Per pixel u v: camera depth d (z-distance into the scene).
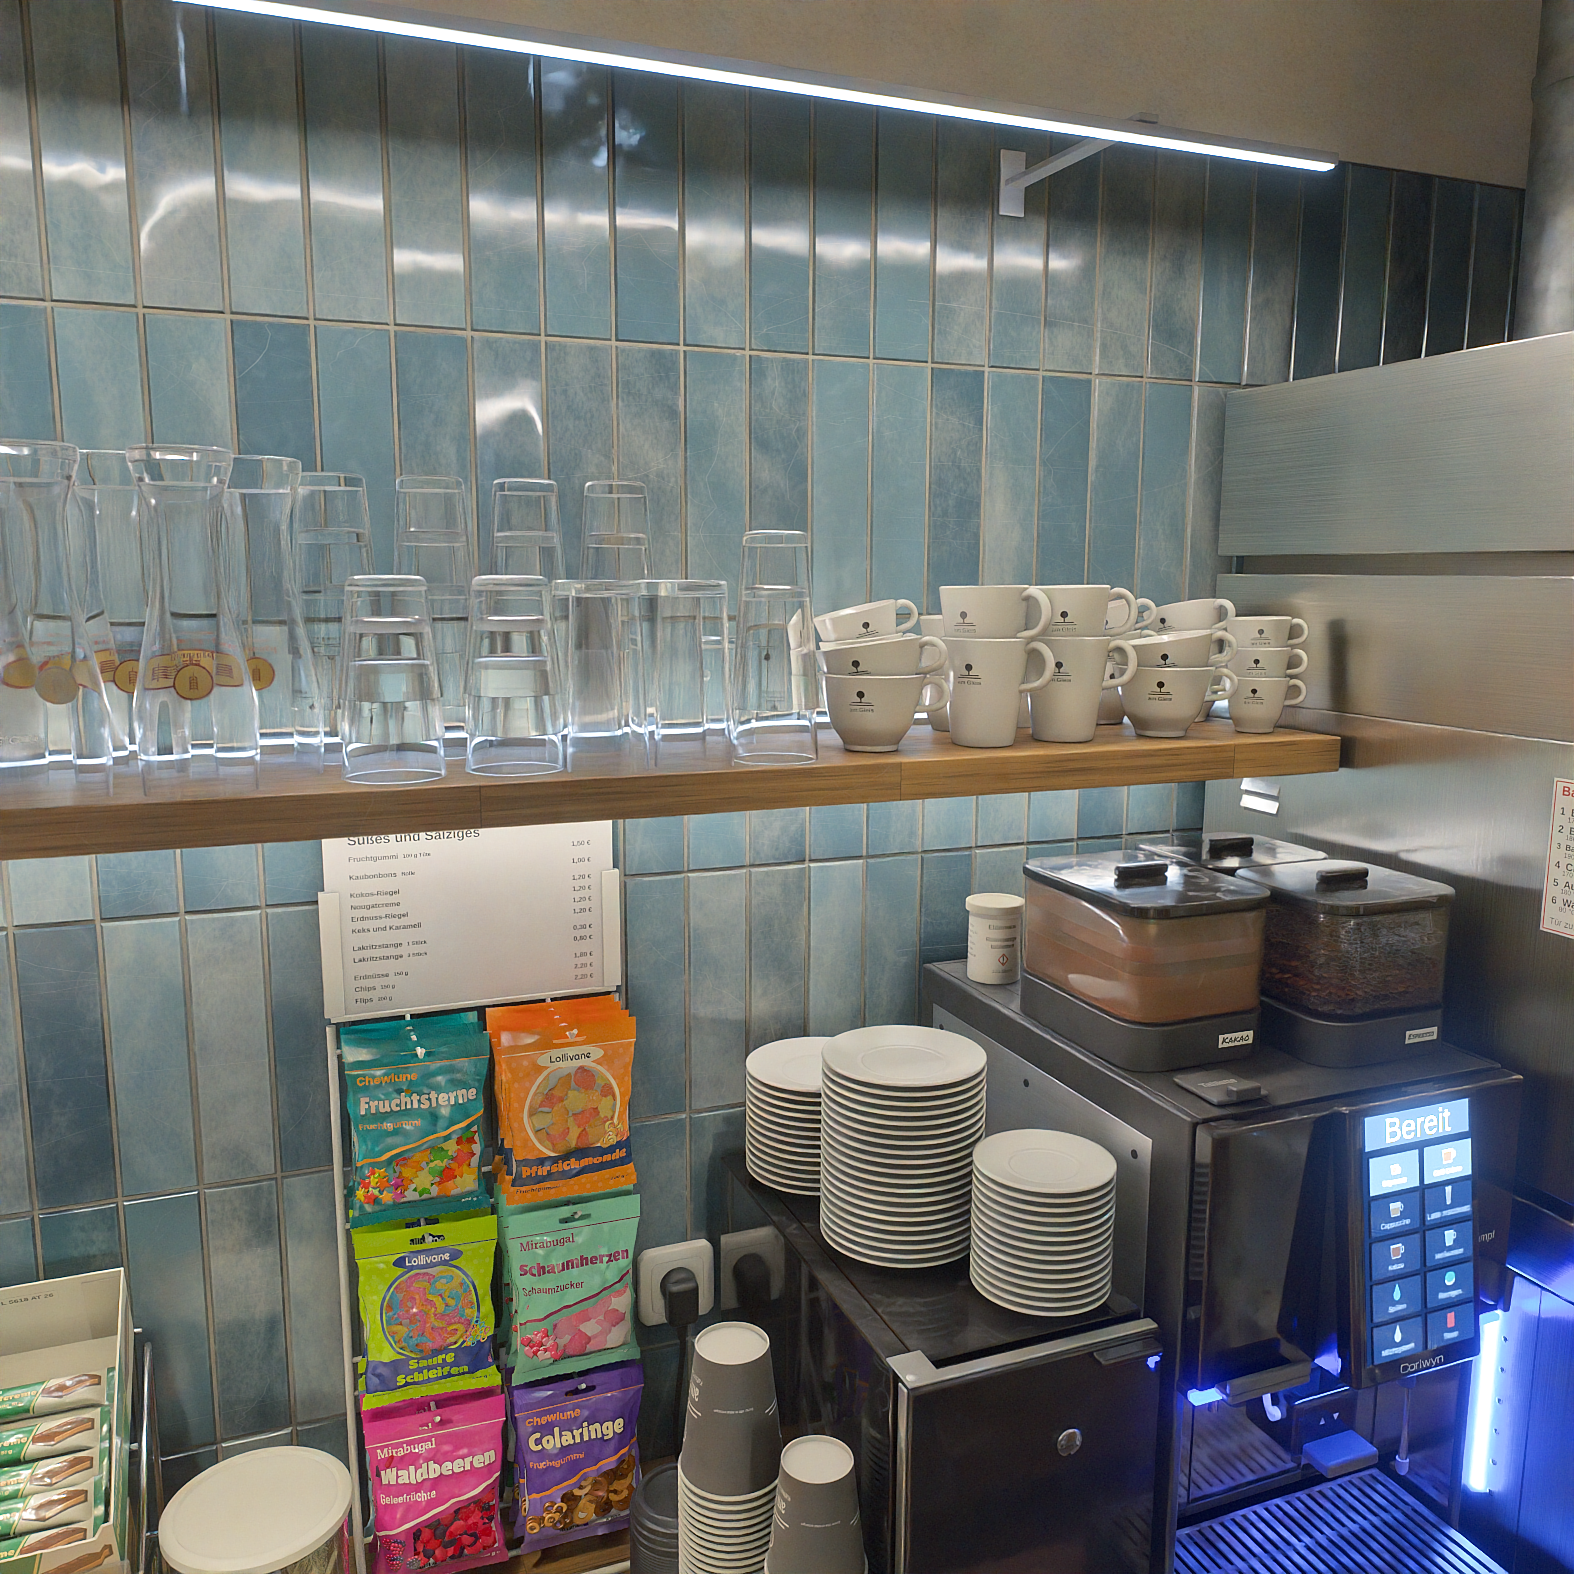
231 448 1.127
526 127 1.177
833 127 1.281
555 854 1.269
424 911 1.230
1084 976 1.180
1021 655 1.199
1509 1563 1.192
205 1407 1.237
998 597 1.180
